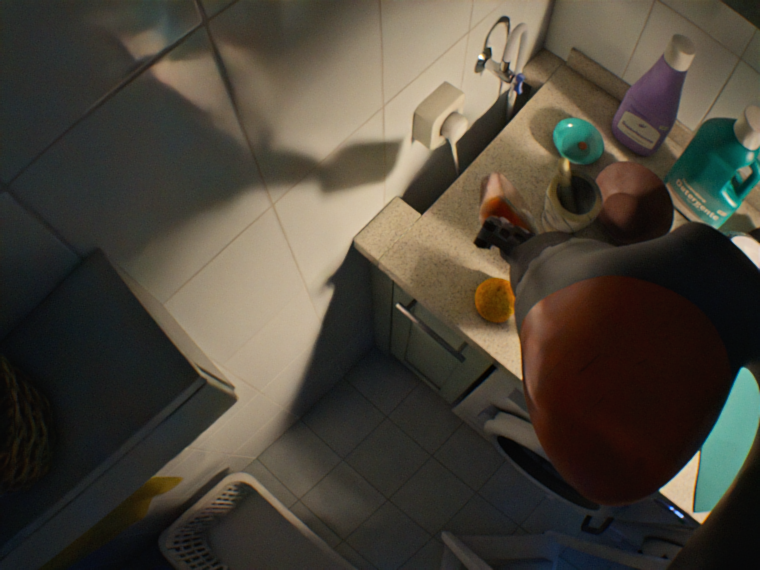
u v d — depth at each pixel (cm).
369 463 152.7
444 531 135.6
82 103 35.4
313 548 138.5
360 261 105.0
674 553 80.1
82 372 39.4
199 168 50.6
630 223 88.6
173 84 41.4
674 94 79.8
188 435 45.5
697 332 20.2
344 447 156.2
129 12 33.8
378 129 74.8
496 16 82.2
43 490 33.9
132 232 48.4
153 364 39.5
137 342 40.6
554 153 97.9
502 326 82.4
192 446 101.6
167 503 118.2
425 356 133.8
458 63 82.0
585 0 94.3
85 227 43.0
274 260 75.5
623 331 21.6
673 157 94.7
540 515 136.2
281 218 69.4
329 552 117.5
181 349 41.1
